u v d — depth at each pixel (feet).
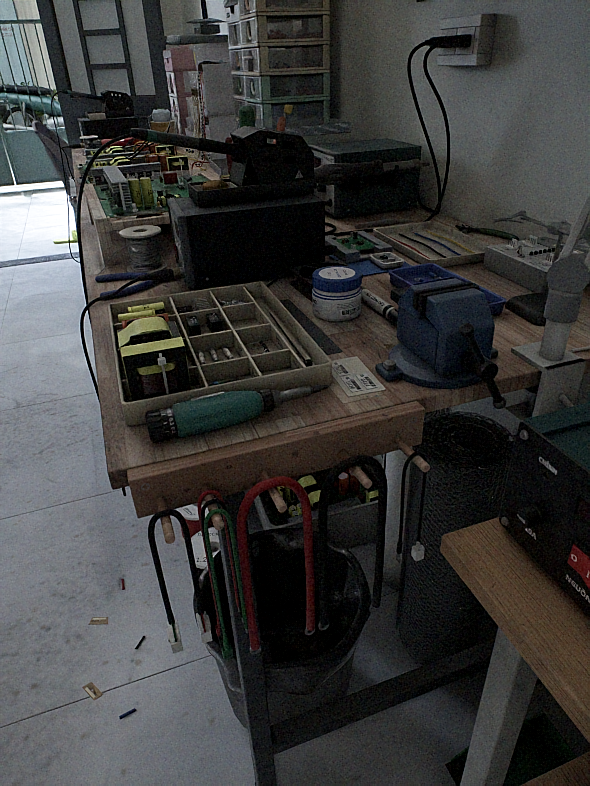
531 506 1.317
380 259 2.904
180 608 4.030
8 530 4.768
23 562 4.454
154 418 1.547
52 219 14.430
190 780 3.063
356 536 4.388
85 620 3.969
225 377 1.877
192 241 2.512
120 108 7.035
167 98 9.448
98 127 6.916
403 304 1.893
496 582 1.339
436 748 3.162
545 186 2.886
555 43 2.646
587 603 1.217
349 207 3.687
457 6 3.228
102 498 5.079
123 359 1.611
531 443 1.283
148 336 1.774
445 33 3.218
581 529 1.178
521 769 3.043
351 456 1.700
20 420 6.250
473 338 1.604
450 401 1.810
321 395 1.791
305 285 2.525
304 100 4.742
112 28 9.175
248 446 1.574
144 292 2.650
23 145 17.476
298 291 2.594
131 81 9.477
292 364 1.910
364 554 4.407
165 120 6.766
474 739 1.837
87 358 2.549
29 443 5.862
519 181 3.052
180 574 4.297
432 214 3.468
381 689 2.930
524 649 1.222
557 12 2.600
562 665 1.154
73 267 10.933
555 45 2.648
